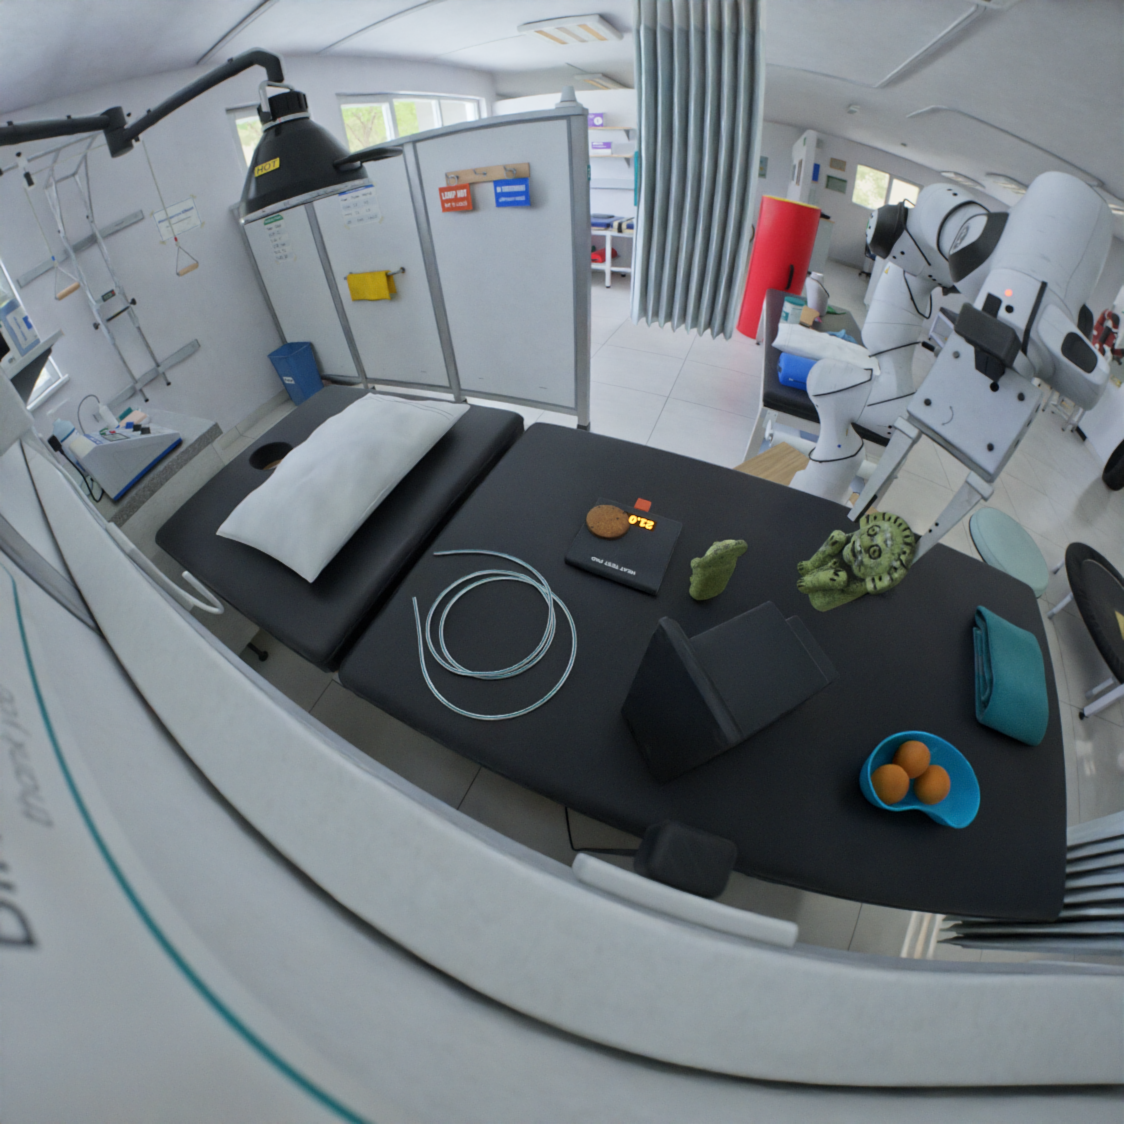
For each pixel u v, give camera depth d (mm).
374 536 691
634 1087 54
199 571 683
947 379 215
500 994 83
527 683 522
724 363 2503
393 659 557
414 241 1556
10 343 530
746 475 738
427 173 1271
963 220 234
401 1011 64
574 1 1114
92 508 344
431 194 1346
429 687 527
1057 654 957
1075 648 936
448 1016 70
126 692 148
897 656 477
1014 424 171
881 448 1262
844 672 478
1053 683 371
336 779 128
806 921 719
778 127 4154
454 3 1066
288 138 295
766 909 767
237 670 167
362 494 668
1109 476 1481
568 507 714
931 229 285
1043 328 125
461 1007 78
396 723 1197
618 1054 72
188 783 119
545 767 454
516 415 892
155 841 69
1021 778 308
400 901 102
